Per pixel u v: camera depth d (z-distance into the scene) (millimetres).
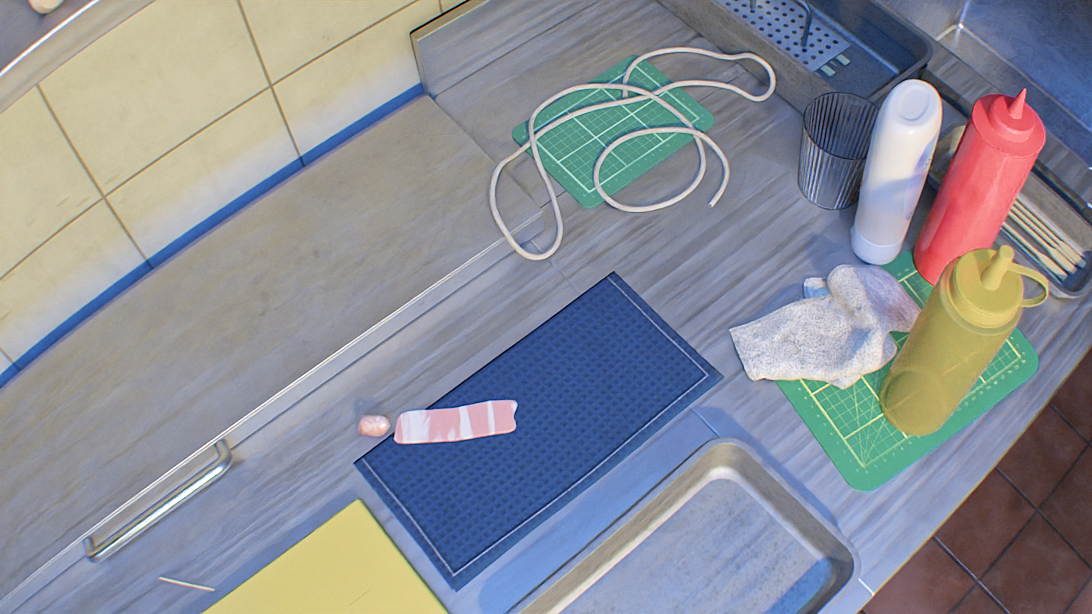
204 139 845
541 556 733
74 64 679
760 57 969
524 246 896
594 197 921
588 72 1017
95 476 738
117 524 734
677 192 924
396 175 907
